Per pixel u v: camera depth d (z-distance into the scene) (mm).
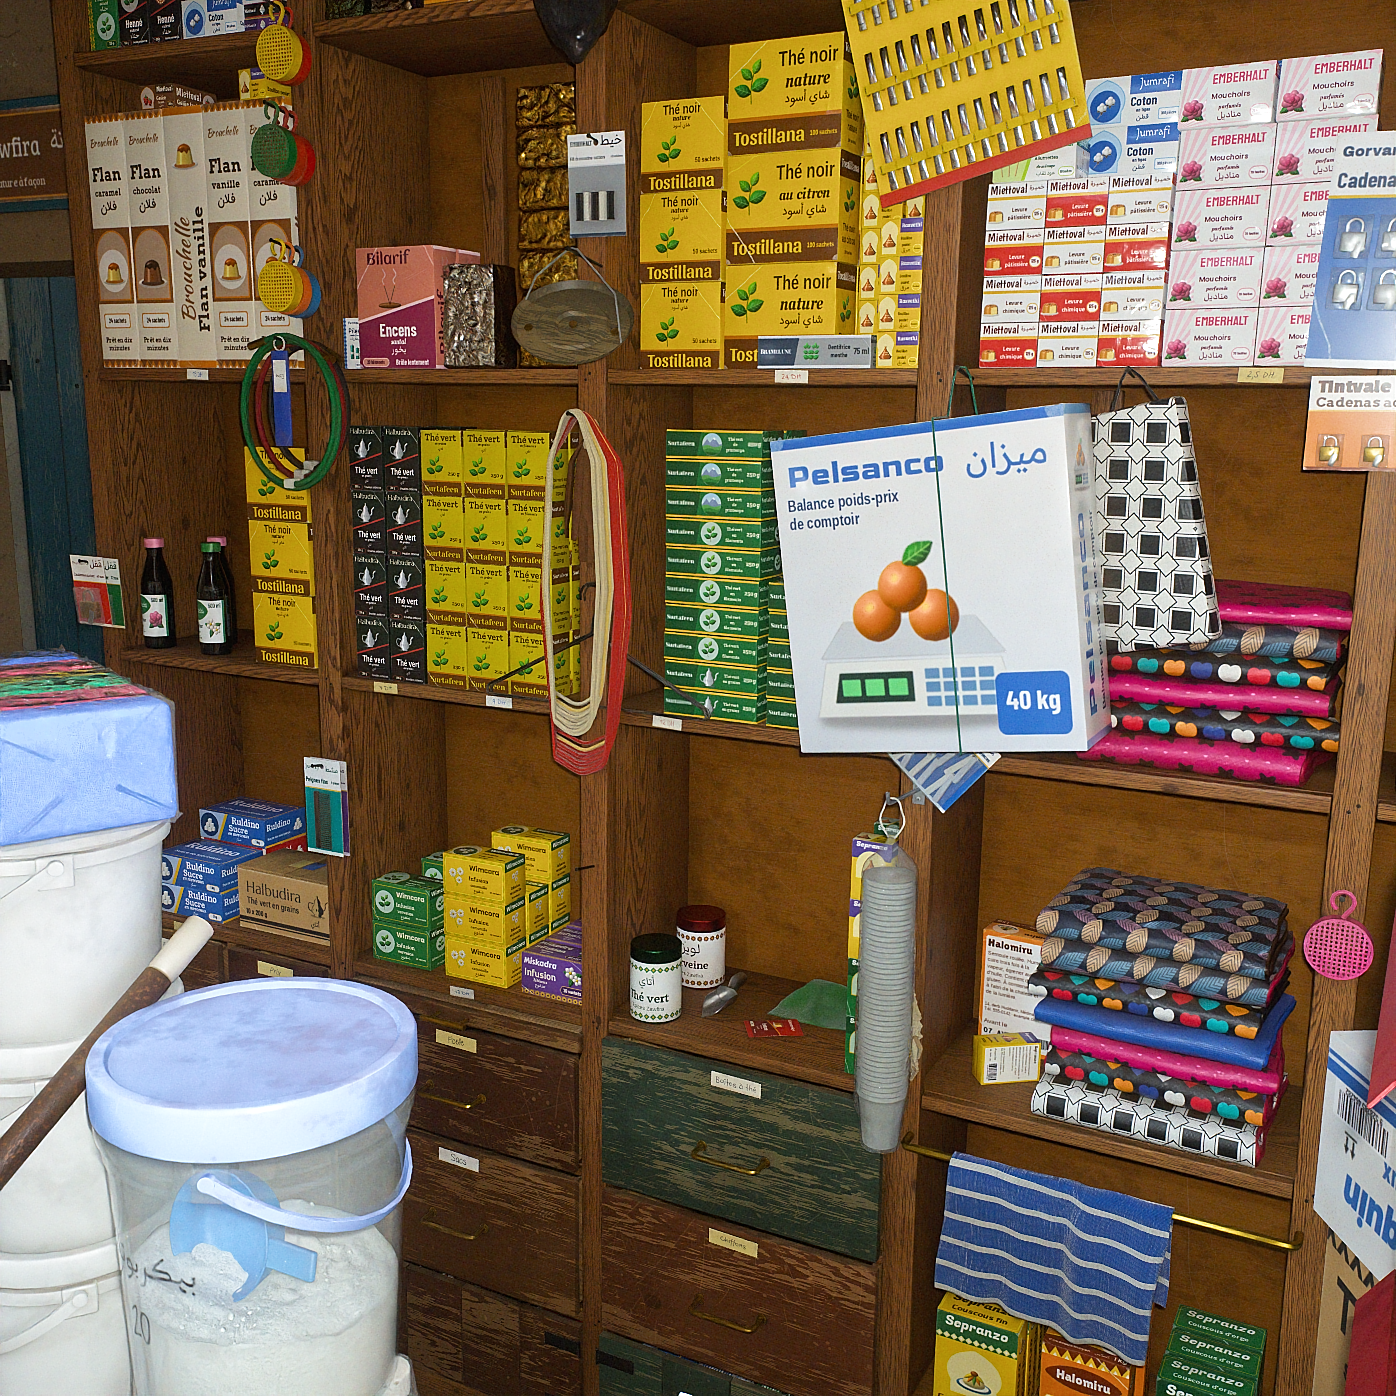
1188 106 1730
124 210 2540
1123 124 1856
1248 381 1741
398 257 2292
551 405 2554
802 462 1858
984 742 1807
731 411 2395
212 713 2967
